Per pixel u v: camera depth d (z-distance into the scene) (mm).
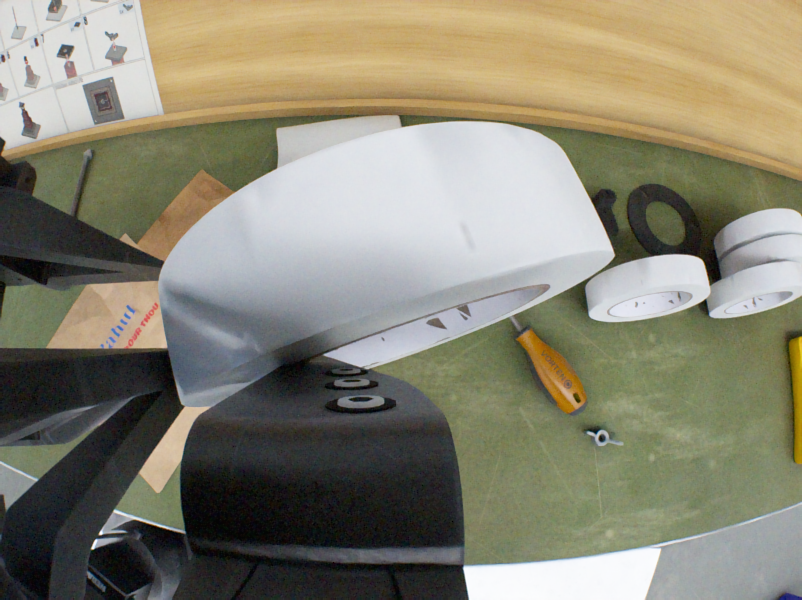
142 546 369
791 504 292
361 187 51
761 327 364
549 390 325
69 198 425
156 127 451
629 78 406
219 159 434
